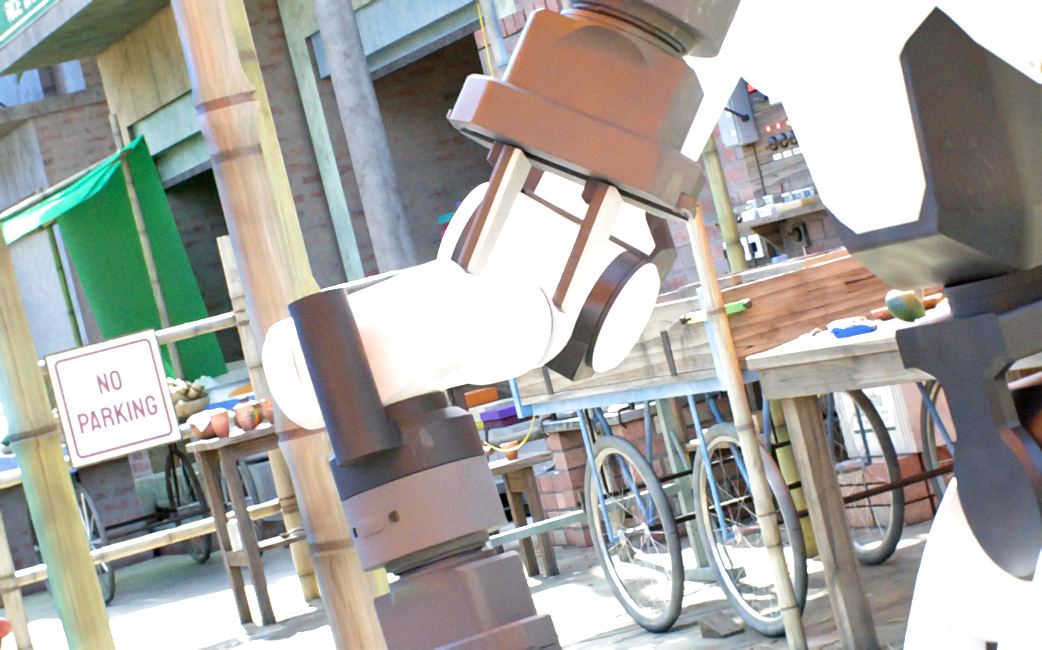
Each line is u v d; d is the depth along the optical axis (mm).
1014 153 1683
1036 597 1702
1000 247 1707
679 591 8759
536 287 1928
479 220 1410
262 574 12376
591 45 1402
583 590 10646
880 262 1814
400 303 1714
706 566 10026
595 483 8952
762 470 7661
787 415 7552
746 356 7920
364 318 1722
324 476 2301
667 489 9999
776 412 9845
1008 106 1677
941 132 1693
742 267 9837
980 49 1672
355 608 2302
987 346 1738
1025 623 1706
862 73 1720
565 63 1403
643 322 1991
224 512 12689
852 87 1735
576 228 1966
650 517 8986
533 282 1931
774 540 7660
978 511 1807
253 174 2299
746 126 11036
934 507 10060
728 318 7909
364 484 1710
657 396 8352
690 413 11646
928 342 1801
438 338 1704
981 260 1726
